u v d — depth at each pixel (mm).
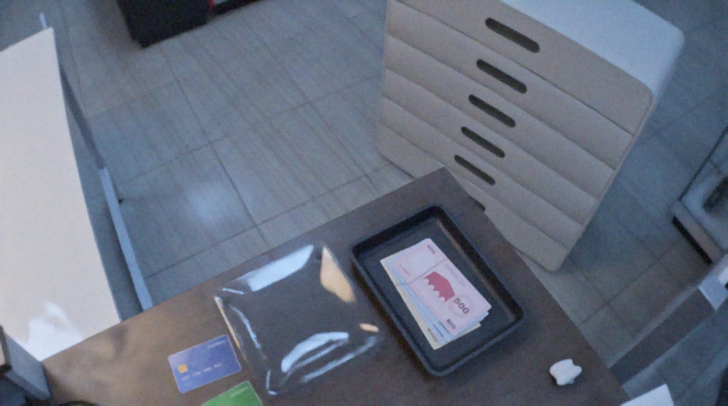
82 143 2123
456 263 748
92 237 921
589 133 1334
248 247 1857
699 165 2154
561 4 1282
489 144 1659
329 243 765
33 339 797
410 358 670
